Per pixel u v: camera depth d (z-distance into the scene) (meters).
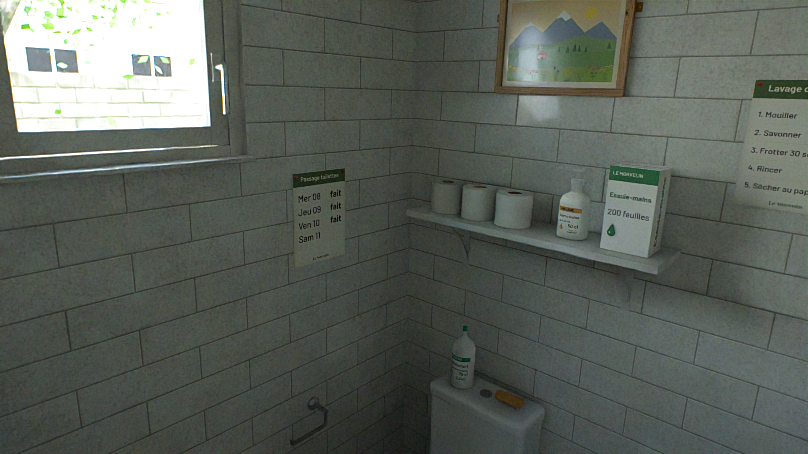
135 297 1.261
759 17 1.181
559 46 1.493
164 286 1.311
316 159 1.602
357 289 1.850
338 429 1.912
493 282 1.791
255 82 1.397
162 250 1.290
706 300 1.351
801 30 1.136
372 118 1.750
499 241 1.747
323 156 1.621
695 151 1.312
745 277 1.284
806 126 1.153
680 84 1.310
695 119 1.300
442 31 1.763
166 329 1.336
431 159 1.885
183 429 1.427
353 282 1.828
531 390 1.759
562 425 1.700
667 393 1.457
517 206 1.513
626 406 1.544
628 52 1.363
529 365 1.748
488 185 1.671
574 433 1.676
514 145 1.651
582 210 1.402
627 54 1.364
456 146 1.802
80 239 1.146
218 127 1.362
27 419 1.133
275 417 1.670
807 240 1.189
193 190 1.322
